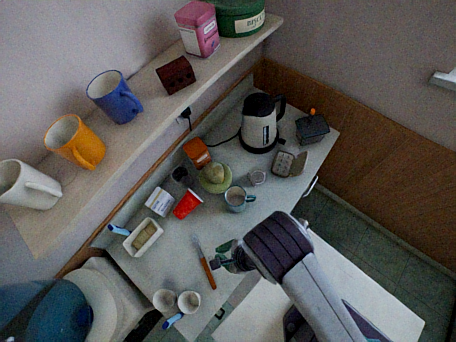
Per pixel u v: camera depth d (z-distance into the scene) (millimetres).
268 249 204
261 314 631
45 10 328
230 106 1019
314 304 209
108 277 698
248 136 851
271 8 791
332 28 700
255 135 825
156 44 540
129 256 784
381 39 621
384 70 689
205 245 779
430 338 1225
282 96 783
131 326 653
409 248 1421
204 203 849
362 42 668
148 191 854
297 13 740
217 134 980
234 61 531
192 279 731
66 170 429
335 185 1512
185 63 453
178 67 450
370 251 1485
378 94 775
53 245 367
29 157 427
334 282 647
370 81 758
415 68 618
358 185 1314
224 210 829
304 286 204
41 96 387
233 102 1020
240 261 491
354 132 1012
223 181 832
